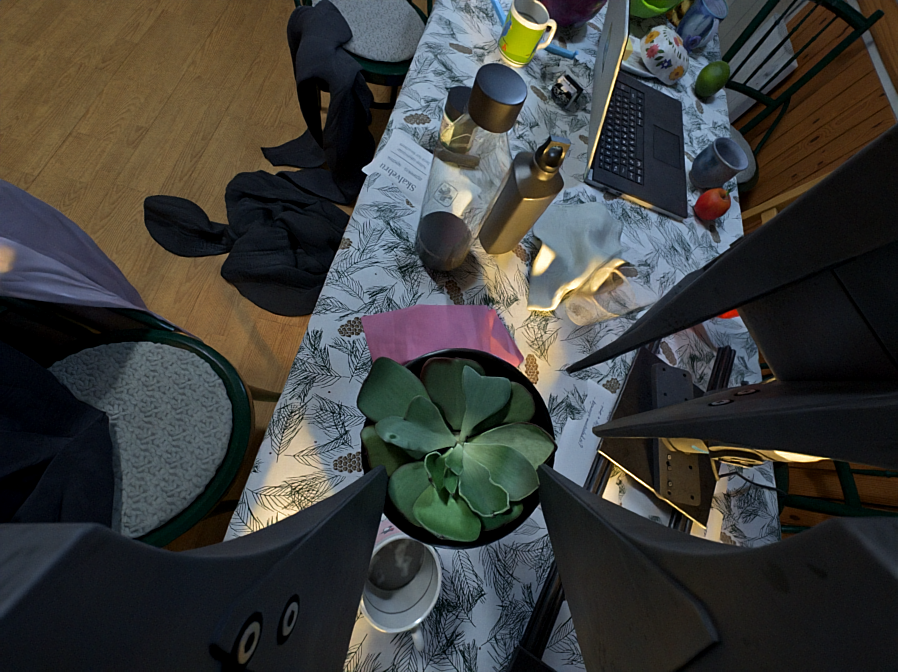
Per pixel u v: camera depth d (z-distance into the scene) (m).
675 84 0.851
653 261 0.638
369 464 0.140
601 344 0.548
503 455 0.144
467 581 0.394
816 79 1.299
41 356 0.581
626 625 0.070
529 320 0.524
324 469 0.387
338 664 0.091
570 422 0.490
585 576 0.091
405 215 0.518
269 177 1.219
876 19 1.085
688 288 0.108
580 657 0.402
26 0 1.233
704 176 0.705
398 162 0.528
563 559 0.108
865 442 0.082
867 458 0.082
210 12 1.435
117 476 0.547
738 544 0.506
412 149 0.537
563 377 0.510
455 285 0.507
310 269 1.180
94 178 1.115
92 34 1.262
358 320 0.448
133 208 1.119
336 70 0.932
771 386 0.126
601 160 0.662
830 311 0.105
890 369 0.095
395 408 0.150
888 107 1.071
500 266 0.540
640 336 0.122
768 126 1.442
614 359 0.546
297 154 1.328
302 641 0.071
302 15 0.922
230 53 1.401
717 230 0.718
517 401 0.155
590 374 0.525
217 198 1.205
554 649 0.397
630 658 0.069
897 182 0.066
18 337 0.587
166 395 0.595
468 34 0.689
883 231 0.070
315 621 0.077
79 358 0.578
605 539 0.078
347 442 0.403
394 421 0.142
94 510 0.502
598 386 0.522
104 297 0.554
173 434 0.581
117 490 0.540
